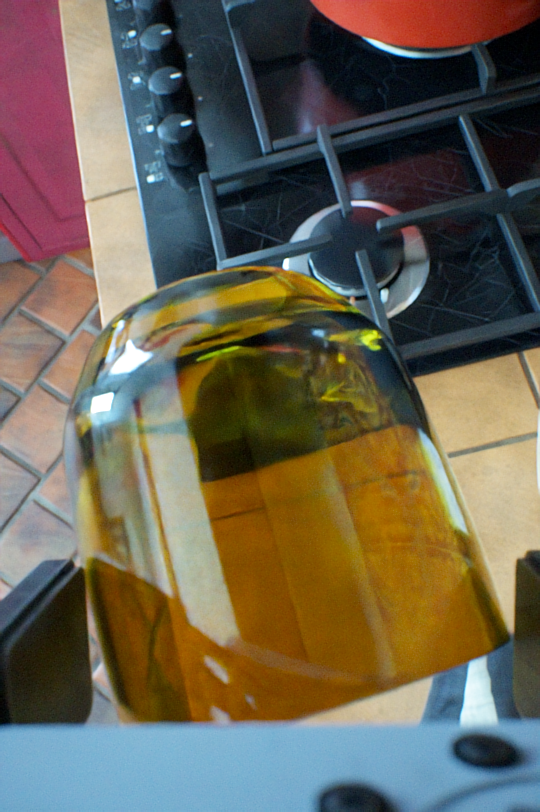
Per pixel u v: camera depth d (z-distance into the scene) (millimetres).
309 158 568
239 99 617
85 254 1656
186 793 55
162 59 622
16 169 1391
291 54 627
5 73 1185
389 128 560
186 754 61
